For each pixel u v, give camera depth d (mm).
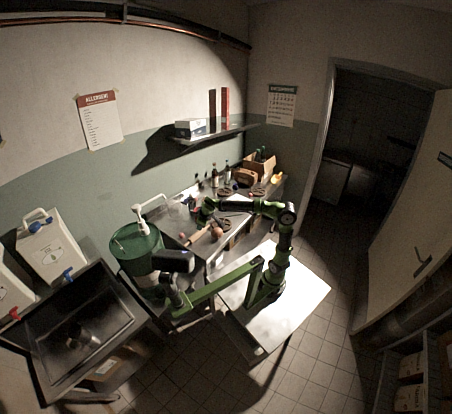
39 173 556
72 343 525
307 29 1028
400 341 702
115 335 623
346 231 2318
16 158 440
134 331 665
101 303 750
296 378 908
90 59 543
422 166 873
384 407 438
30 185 530
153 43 752
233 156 1946
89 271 925
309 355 1053
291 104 1500
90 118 681
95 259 720
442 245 508
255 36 1312
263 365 1031
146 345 982
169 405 742
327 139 2990
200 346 1172
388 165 2374
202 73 1147
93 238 907
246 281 953
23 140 446
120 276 1162
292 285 915
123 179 977
